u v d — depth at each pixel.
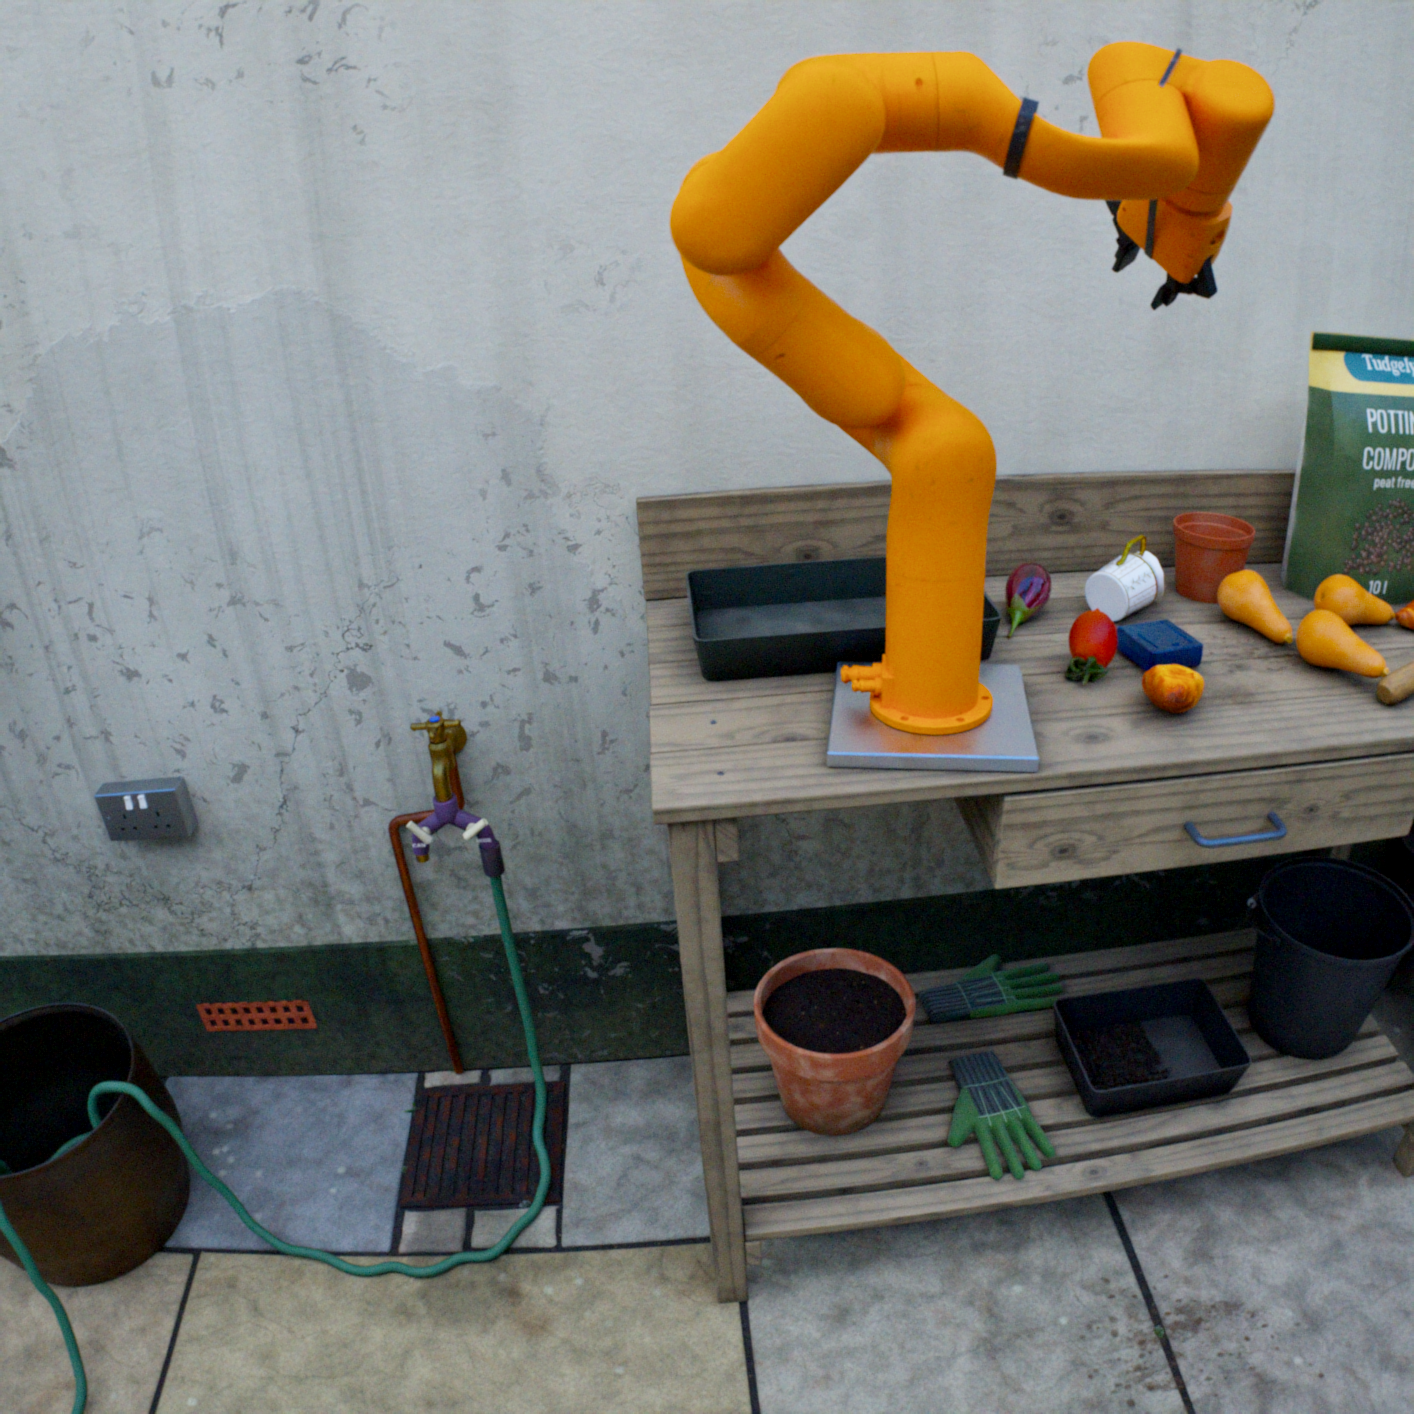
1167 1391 1.249
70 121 1.080
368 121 1.134
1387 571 1.319
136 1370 1.309
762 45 1.130
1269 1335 1.295
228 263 1.198
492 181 1.187
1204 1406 1.219
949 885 1.752
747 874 1.708
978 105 0.747
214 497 1.345
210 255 1.190
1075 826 1.058
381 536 1.395
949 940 1.805
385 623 1.456
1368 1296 1.318
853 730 1.080
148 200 1.144
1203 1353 1.289
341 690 1.500
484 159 1.173
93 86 1.064
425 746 1.554
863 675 1.117
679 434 1.363
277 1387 1.308
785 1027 1.469
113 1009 1.761
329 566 1.409
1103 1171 1.402
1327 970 1.417
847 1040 1.440
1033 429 1.390
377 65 1.101
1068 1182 1.393
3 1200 1.279
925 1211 1.375
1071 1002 1.618
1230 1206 1.501
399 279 1.234
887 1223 1.376
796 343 0.885
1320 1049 1.511
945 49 1.142
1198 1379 1.256
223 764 1.542
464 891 1.685
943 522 0.969
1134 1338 1.329
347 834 1.618
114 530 1.350
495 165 1.178
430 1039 1.832
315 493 1.357
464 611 1.458
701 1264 1.505
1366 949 1.571
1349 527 1.291
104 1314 1.388
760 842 1.680
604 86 1.142
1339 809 1.080
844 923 1.768
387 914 1.697
